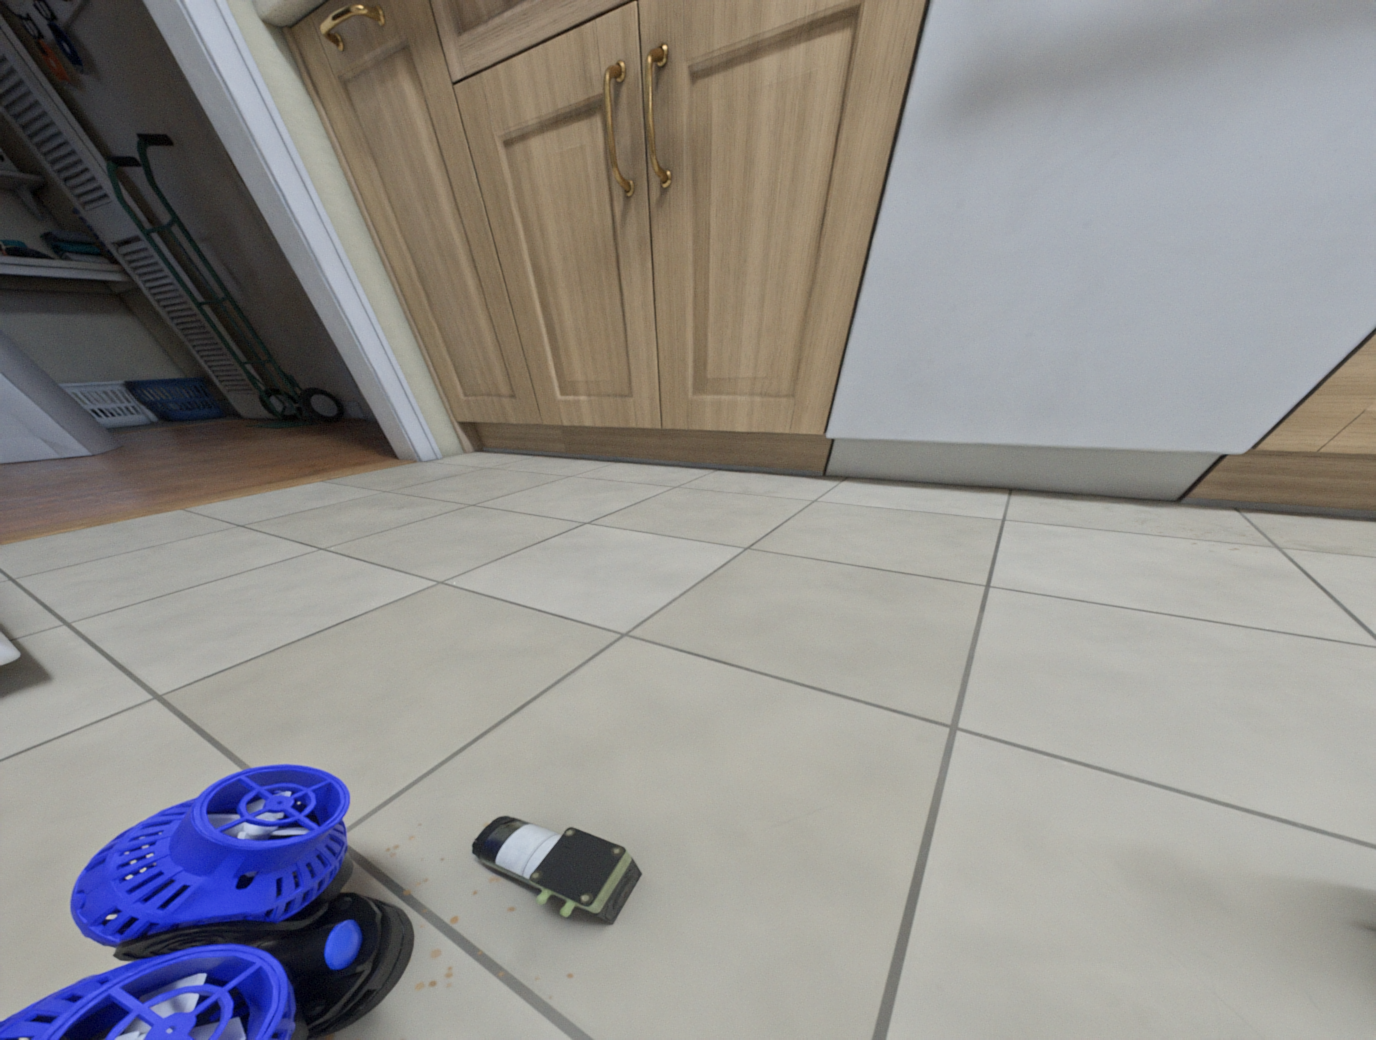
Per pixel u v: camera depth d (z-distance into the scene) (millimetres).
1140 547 571
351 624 483
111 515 902
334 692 382
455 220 879
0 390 1477
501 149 753
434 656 423
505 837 228
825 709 339
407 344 1135
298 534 760
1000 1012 182
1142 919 209
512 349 1030
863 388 747
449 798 284
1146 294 536
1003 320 610
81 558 701
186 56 742
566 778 293
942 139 524
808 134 578
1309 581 477
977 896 221
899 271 623
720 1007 188
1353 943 198
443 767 306
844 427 805
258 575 612
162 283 2158
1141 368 582
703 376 871
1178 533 605
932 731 316
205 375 2870
